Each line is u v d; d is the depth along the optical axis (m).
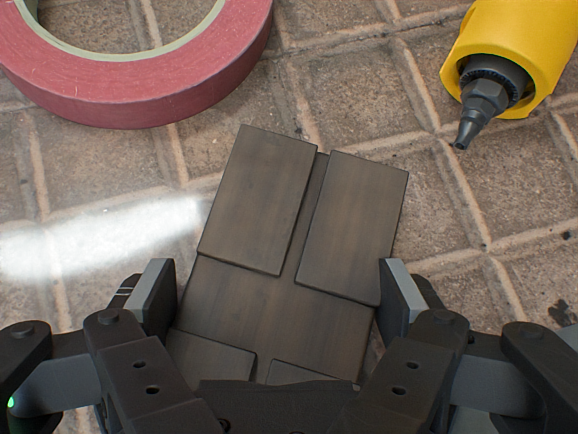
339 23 0.223
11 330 0.122
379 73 0.216
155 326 0.145
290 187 0.176
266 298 0.168
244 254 0.168
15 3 0.193
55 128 0.200
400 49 0.220
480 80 0.185
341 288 0.166
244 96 0.209
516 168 0.205
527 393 0.121
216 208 0.173
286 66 0.214
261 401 0.101
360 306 0.168
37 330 0.124
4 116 0.201
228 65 0.191
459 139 0.183
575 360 0.112
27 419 0.124
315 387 0.107
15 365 0.111
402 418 0.084
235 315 0.165
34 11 0.211
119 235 0.188
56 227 0.188
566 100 0.217
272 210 0.173
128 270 0.184
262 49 0.213
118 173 0.196
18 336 0.121
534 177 0.205
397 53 0.219
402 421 0.083
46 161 0.196
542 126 0.212
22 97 0.203
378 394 0.094
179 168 0.198
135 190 0.194
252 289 0.168
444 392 0.104
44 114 0.202
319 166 0.183
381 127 0.208
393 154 0.204
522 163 0.206
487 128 0.210
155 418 0.084
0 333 0.123
